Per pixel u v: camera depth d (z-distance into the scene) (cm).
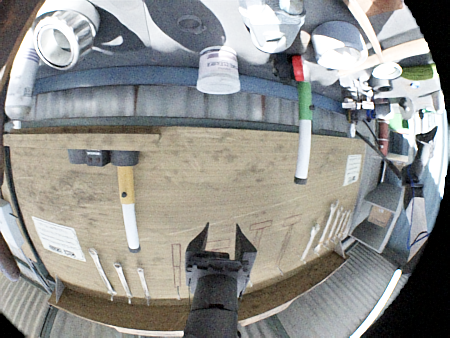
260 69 39.6
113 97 46.0
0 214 26.6
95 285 41.5
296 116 58.5
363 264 54.5
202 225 45.3
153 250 43.7
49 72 32.7
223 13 18.7
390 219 50.0
